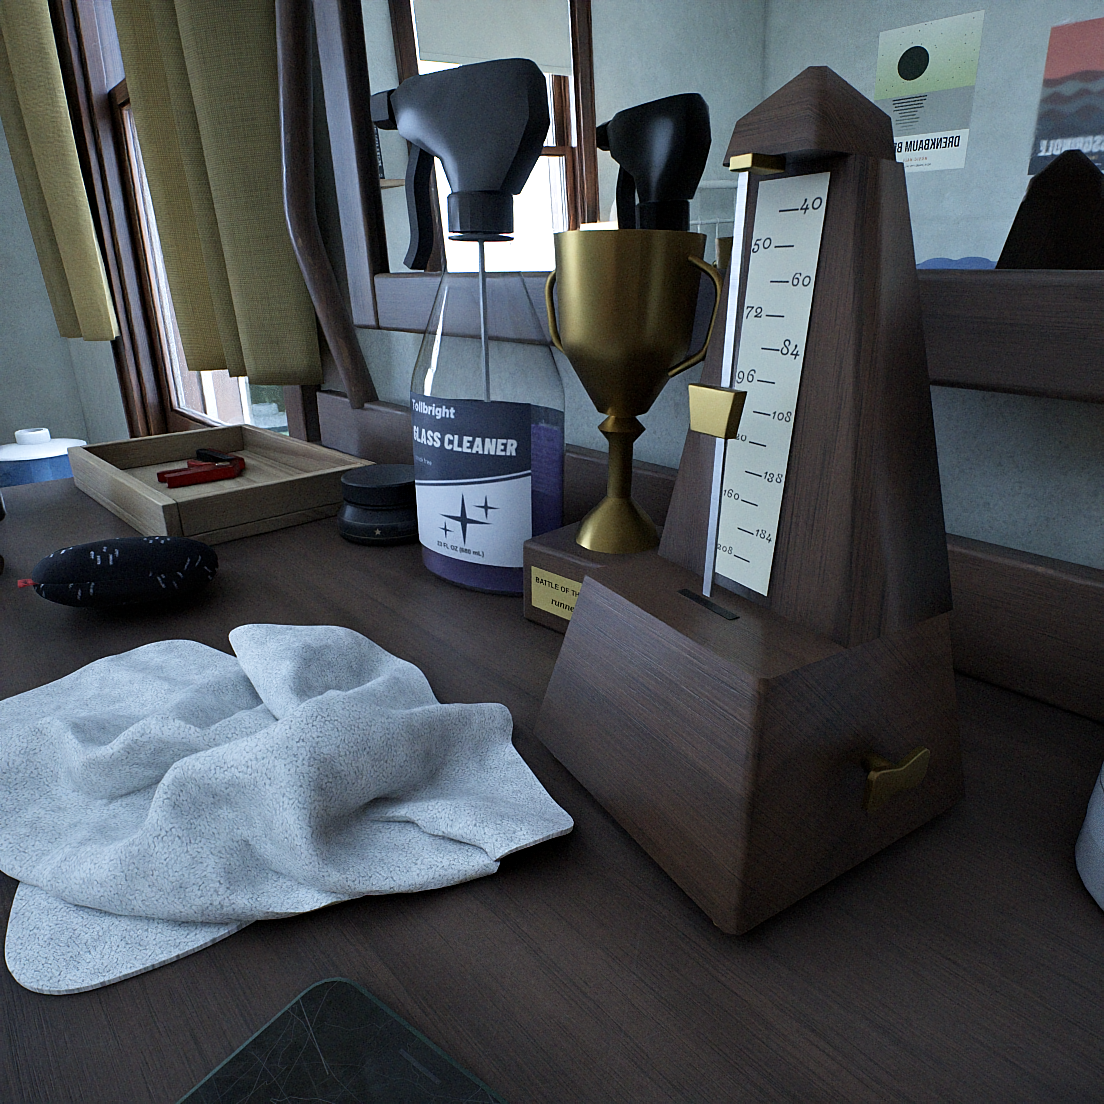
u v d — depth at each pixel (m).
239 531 0.487
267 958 0.185
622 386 0.315
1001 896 0.205
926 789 0.221
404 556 0.461
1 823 0.211
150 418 1.482
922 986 0.178
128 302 1.397
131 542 0.367
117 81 1.293
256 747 0.198
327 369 0.824
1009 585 0.300
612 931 0.194
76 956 0.181
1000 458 0.335
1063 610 0.287
